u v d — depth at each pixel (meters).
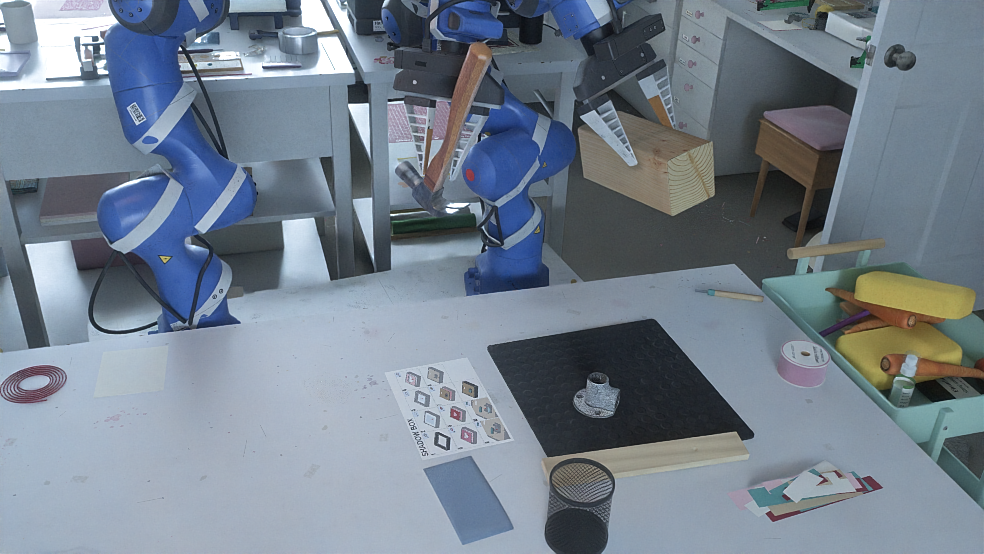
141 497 1.243
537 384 1.477
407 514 1.232
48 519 1.205
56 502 1.230
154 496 1.245
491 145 1.694
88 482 1.263
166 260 1.529
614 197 3.932
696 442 1.353
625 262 3.456
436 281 2.014
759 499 1.271
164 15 1.375
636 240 3.608
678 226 3.723
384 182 2.633
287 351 1.537
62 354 1.508
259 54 2.515
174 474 1.282
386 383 1.473
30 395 1.416
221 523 1.208
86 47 2.358
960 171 2.876
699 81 4.040
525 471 1.311
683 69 4.167
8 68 2.305
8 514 1.210
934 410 1.525
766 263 3.489
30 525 1.195
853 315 1.802
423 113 3.312
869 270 1.904
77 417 1.377
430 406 1.426
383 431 1.373
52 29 2.627
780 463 1.346
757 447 1.374
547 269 1.912
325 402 1.426
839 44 3.358
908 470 1.345
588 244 3.566
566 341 1.583
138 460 1.303
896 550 1.213
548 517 1.182
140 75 1.455
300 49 2.520
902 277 1.786
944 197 2.911
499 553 1.181
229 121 2.433
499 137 1.715
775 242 3.636
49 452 1.311
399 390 1.457
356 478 1.287
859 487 1.302
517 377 1.491
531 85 2.622
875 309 1.761
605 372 1.511
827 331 1.793
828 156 3.357
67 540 1.176
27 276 2.481
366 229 3.350
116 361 1.496
